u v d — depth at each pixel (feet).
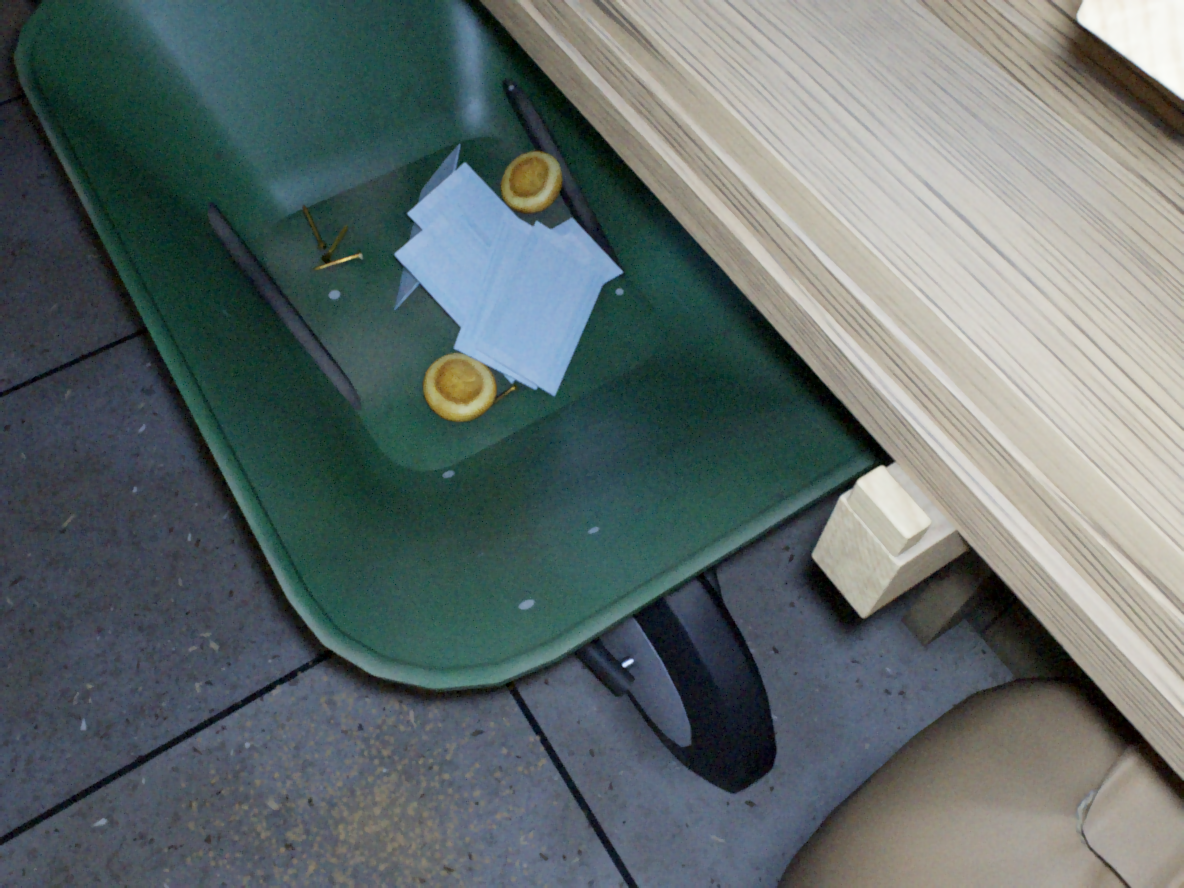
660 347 3.526
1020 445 1.329
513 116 4.031
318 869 3.666
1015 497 1.373
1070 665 3.695
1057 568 1.342
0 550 4.298
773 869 3.680
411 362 3.492
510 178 3.791
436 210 3.430
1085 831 1.967
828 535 1.607
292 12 3.637
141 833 3.724
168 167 3.520
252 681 4.018
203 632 4.120
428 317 3.592
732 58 1.606
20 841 3.706
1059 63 1.599
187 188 3.573
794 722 3.954
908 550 1.468
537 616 2.285
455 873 3.664
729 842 3.726
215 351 2.776
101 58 3.359
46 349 4.834
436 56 3.939
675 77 1.636
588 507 2.704
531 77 3.941
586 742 3.907
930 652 4.104
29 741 3.891
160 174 3.471
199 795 3.794
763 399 2.923
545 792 3.811
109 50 3.376
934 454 1.442
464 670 2.140
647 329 3.572
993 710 2.578
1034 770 2.319
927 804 2.361
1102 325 1.340
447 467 3.277
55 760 3.855
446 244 3.399
